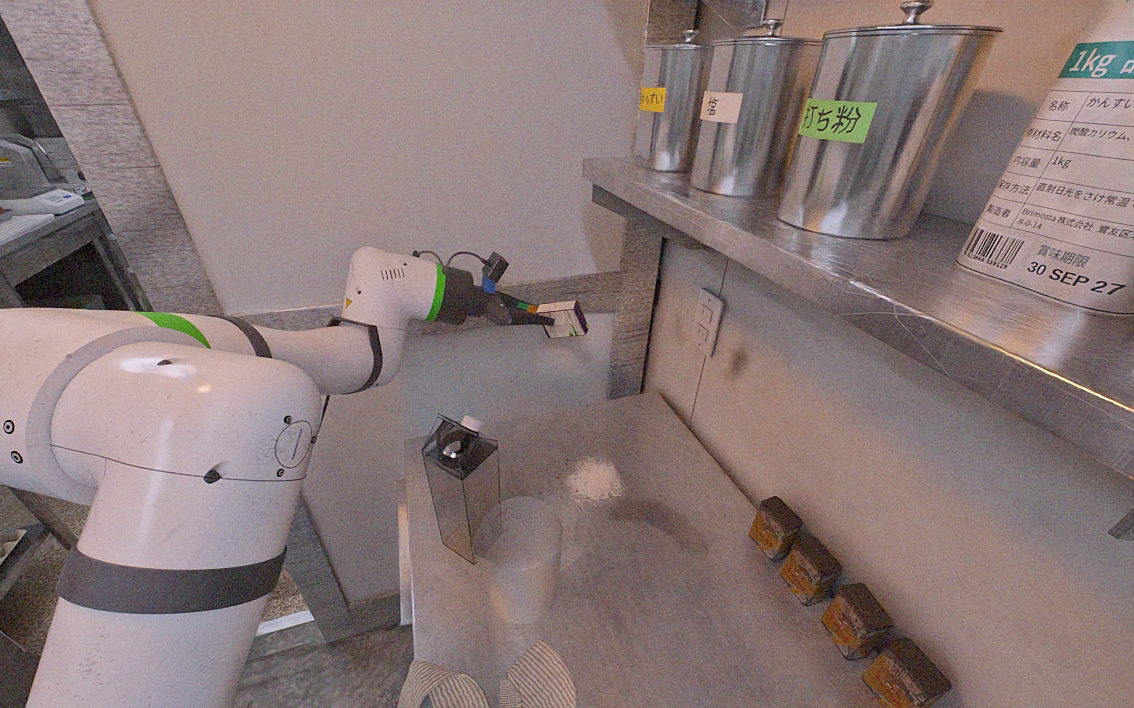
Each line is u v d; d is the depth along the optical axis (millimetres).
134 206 659
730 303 808
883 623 559
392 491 1116
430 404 1016
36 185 2484
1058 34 367
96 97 589
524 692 543
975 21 416
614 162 704
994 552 467
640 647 607
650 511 796
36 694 228
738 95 472
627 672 582
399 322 727
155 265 705
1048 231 285
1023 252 298
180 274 722
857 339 580
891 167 357
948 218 453
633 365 1130
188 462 248
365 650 1325
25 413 252
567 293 963
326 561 1154
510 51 715
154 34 584
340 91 674
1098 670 403
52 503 1748
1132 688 383
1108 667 396
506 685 563
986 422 456
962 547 496
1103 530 386
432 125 734
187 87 620
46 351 269
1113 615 388
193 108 633
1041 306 280
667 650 605
